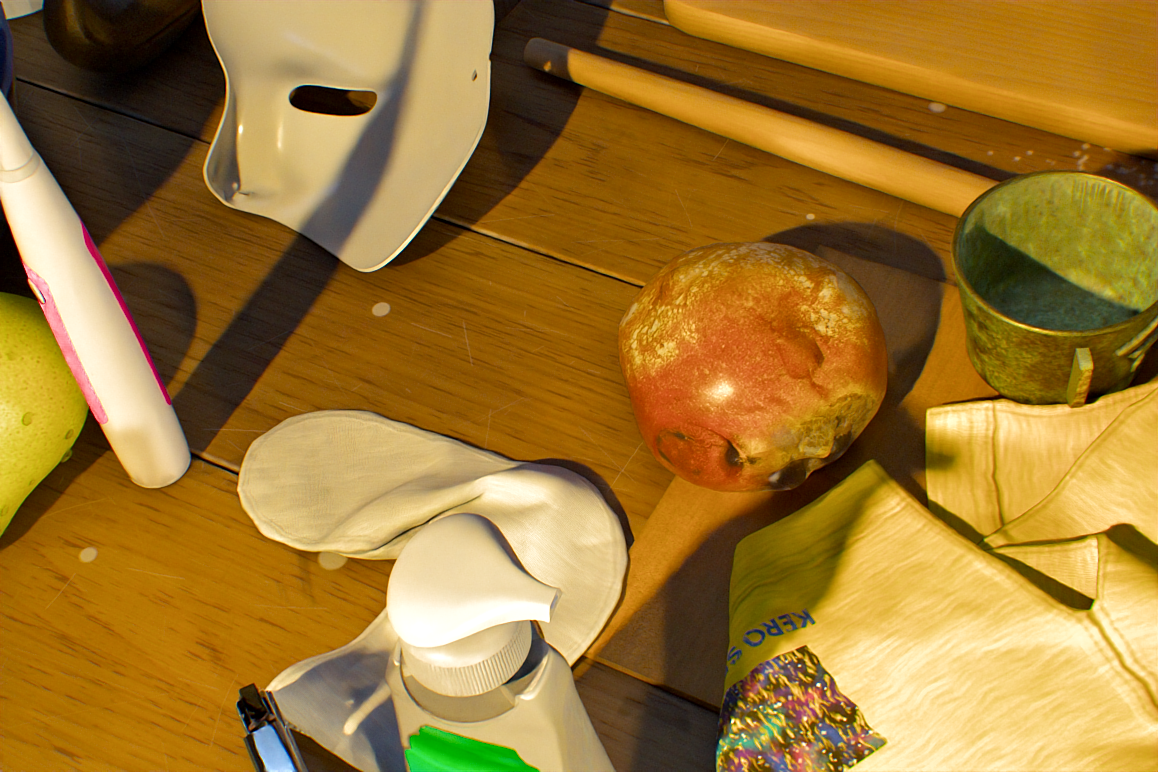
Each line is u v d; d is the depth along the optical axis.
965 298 0.670
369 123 0.832
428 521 0.711
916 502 0.676
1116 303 0.711
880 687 0.624
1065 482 0.674
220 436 0.753
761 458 0.673
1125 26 0.816
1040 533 0.661
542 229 0.805
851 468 0.701
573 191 0.817
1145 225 0.684
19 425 0.701
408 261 0.802
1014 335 0.656
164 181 0.852
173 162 0.859
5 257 0.833
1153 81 0.793
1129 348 0.656
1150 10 0.821
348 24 0.851
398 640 0.525
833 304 0.684
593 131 0.839
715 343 0.672
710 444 0.678
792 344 0.672
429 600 0.481
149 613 0.703
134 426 0.708
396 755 0.634
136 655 0.692
